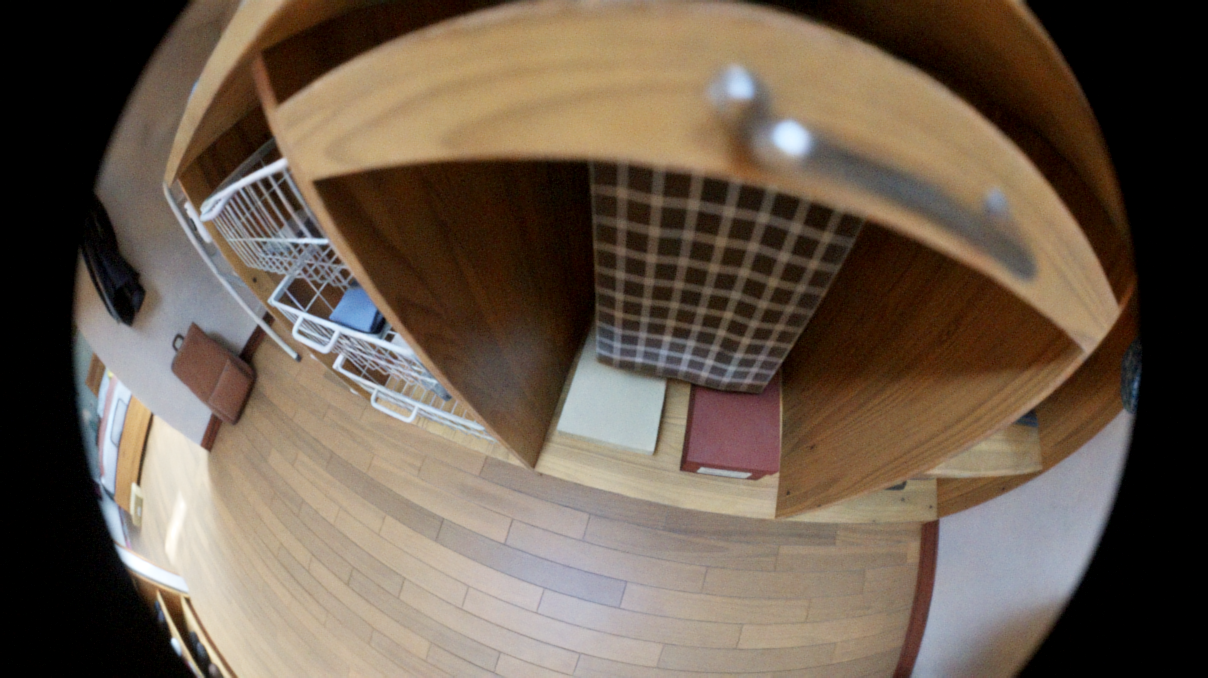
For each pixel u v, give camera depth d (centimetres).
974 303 19.6
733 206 25.7
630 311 40.6
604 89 7.3
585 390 67.5
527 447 62.4
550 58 6.8
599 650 50.5
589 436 61.8
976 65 5.7
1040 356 9.7
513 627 53.4
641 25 5.6
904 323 33.1
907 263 33.1
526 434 60.8
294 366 93.7
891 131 5.5
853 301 48.7
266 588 43.3
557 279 61.8
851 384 45.1
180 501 45.2
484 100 8.1
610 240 32.9
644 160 8.9
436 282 28.8
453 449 78.8
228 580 37.1
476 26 6.0
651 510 69.9
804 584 55.1
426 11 14.9
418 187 23.1
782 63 5.4
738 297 34.3
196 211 20.4
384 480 72.6
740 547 63.1
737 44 5.4
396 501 69.6
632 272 35.3
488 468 76.1
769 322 35.4
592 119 8.2
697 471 65.1
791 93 6.0
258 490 63.6
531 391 59.6
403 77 7.5
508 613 55.4
